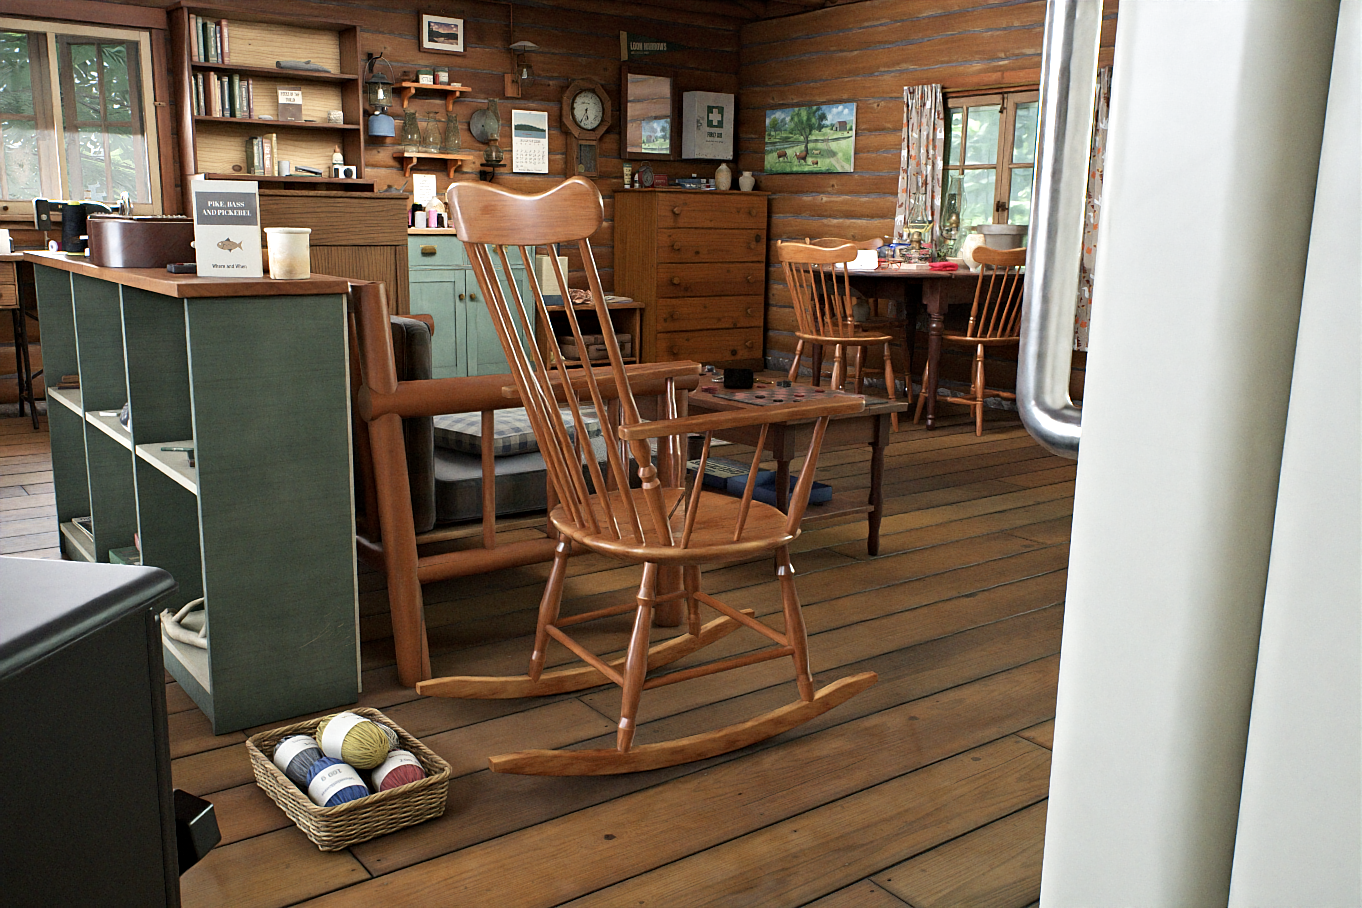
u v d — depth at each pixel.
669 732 2.317
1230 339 0.279
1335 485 0.260
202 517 2.180
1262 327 0.278
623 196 7.203
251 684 2.291
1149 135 0.288
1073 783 0.326
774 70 7.434
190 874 1.803
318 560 2.327
